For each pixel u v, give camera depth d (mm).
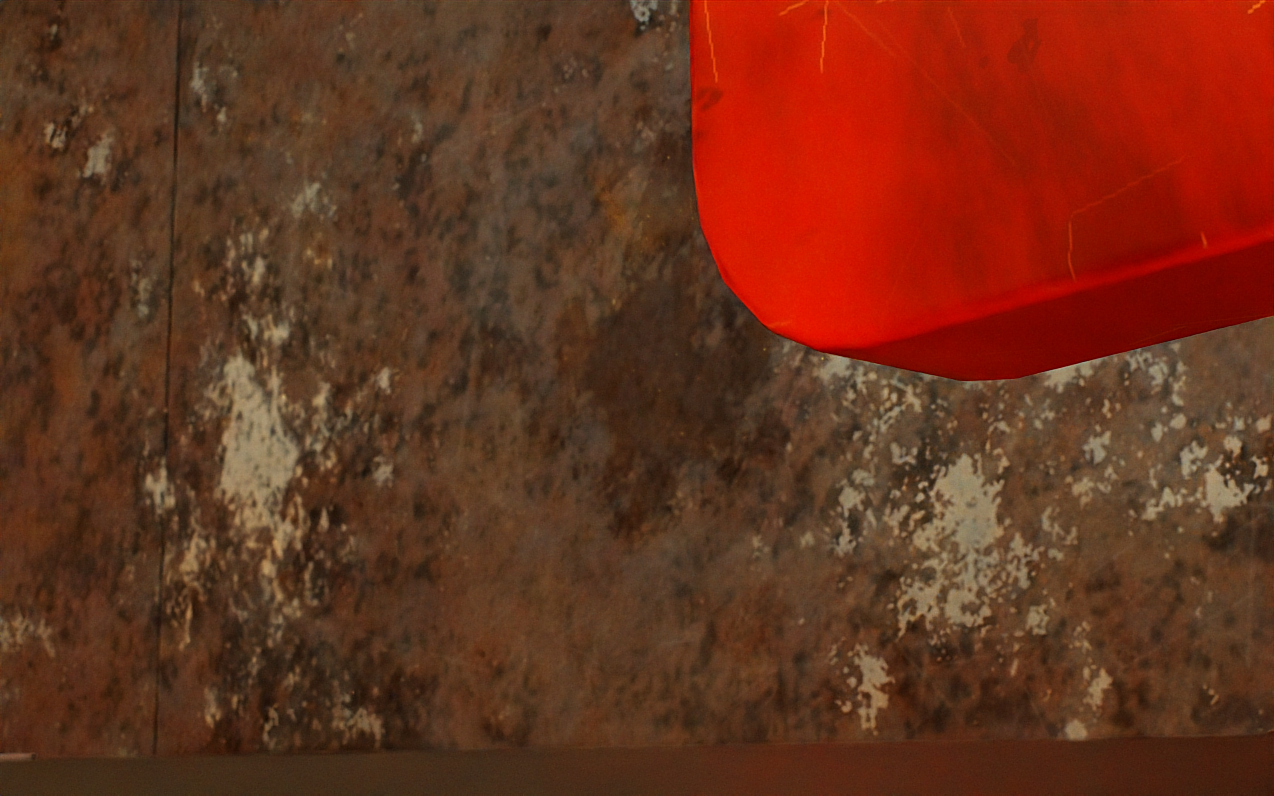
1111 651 1762
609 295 2095
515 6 2203
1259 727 1686
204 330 2414
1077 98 403
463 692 2146
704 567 1998
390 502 2228
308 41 2369
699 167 450
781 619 1945
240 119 2418
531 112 2176
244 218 2397
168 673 2388
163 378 2444
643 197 2084
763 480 1971
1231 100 385
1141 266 393
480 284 2190
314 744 2252
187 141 2464
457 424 2188
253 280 2378
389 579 2218
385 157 2284
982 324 415
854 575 1907
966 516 1850
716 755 141
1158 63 394
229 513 2361
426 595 2187
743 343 2000
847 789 136
